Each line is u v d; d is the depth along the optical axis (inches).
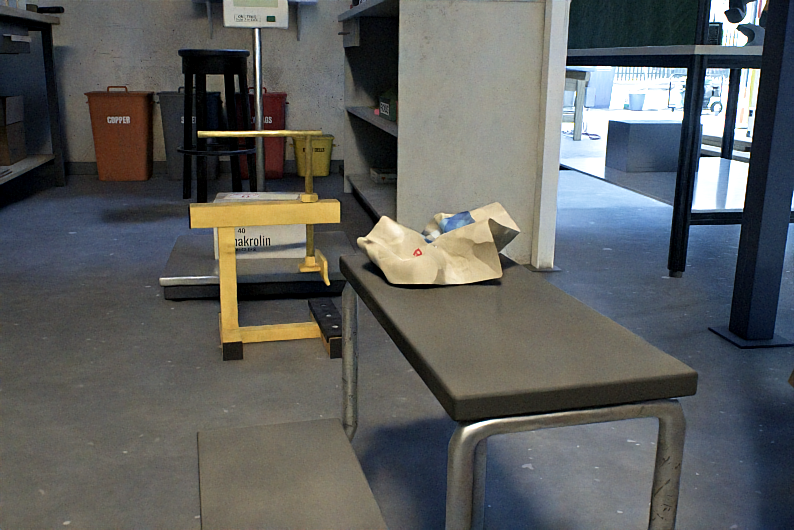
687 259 113.03
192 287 89.75
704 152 220.36
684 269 103.04
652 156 134.71
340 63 191.59
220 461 36.75
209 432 39.60
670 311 89.02
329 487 34.63
